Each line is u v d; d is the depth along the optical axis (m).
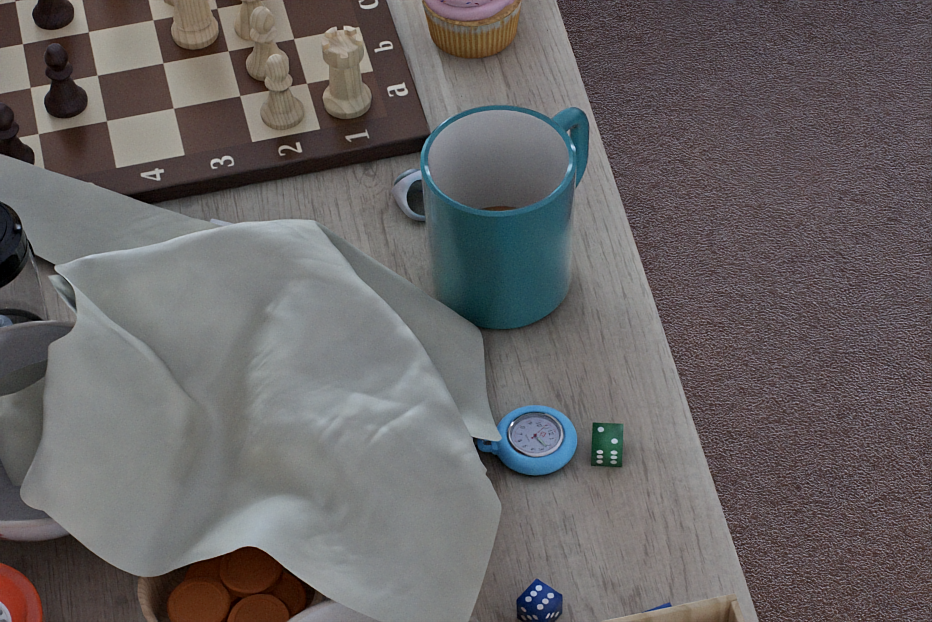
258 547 1.048
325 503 1.085
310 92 1.341
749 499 2.077
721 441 2.121
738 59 2.459
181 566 1.076
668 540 1.141
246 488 1.115
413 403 1.090
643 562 1.133
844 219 2.302
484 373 1.204
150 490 1.109
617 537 1.143
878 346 2.192
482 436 1.144
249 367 1.132
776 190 2.331
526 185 1.248
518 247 1.180
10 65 1.364
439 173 1.219
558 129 1.198
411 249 1.275
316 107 1.333
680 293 2.243
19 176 1.283
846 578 2.018
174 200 1.305
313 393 1.104
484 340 1.230
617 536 1.144
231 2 1.395
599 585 1.125
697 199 2.326
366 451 1.077
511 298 1.211
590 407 1.198
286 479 1.101
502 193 1.257
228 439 1.134
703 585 1.123
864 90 2.423
